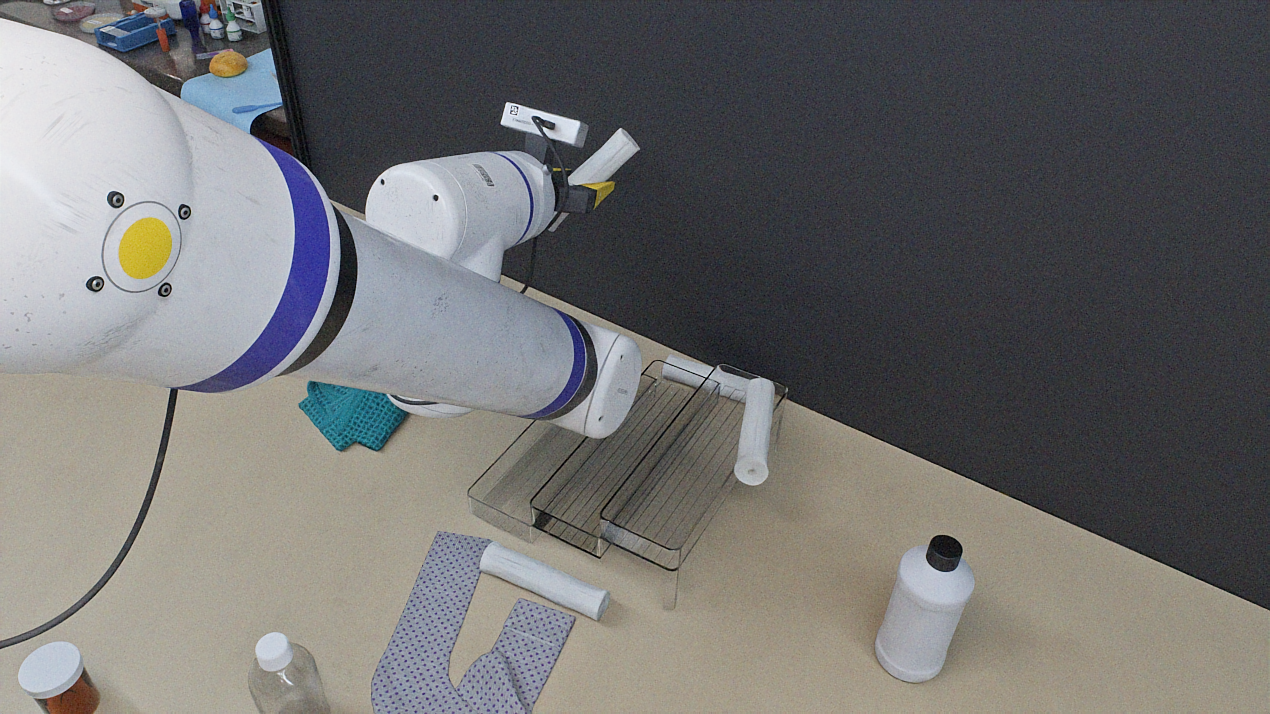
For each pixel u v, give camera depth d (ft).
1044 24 2.927
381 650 3.335
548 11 4.014
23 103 1.063
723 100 3.742
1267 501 3.292
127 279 1.153
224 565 3.607
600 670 3.286
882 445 4.141
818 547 3.708
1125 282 3.192
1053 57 2.961
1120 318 3.266
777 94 3.591
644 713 3.164
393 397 2.915
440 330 1.937
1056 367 3.502
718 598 3.521
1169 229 3.023
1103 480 3.630
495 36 4.257
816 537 3.746
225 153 1.322
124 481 3.927
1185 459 3.391
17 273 1.067
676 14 3.664
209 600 3.484
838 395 4.180
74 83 1.111
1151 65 2.813
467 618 3.441
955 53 3.130
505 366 2.245
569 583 3.431
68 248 1.086
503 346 2.204
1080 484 3.698
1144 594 3.549
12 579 3.541
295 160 1.549
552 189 3.253
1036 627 3.435
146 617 3.423
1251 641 3.393
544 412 2.659
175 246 1.204
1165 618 3.467
